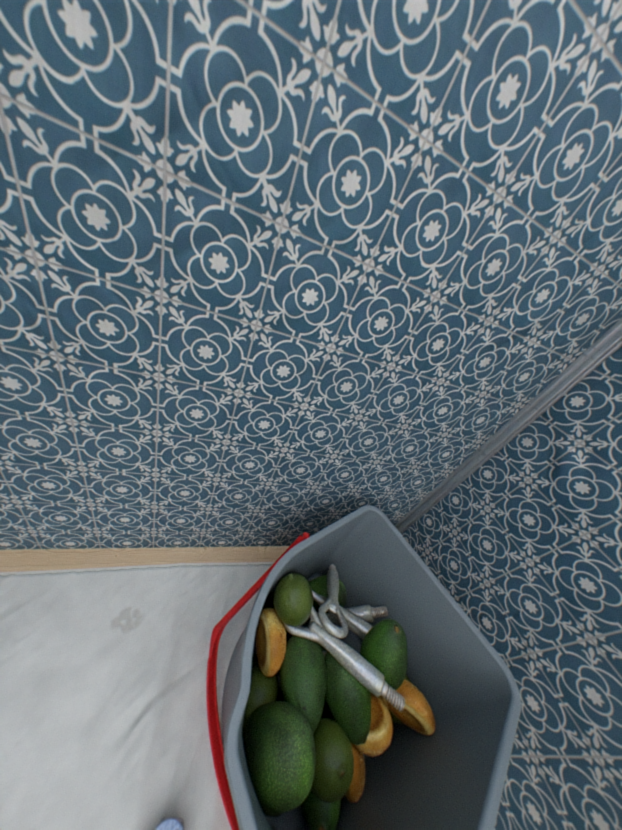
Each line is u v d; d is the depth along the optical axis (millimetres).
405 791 303
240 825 187
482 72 178
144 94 160
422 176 209
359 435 404
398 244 238
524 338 335
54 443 316
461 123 193
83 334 242
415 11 157
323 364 308
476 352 337
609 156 222
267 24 151
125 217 194
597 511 341
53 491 369
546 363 372
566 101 195
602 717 306
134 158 176
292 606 349
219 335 265
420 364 334
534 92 189
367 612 457
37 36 141
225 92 164
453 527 524
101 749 326
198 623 454
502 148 206
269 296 248
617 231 265
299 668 333
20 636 372
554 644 355
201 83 161
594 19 171
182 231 206
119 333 247
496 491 461
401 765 339
